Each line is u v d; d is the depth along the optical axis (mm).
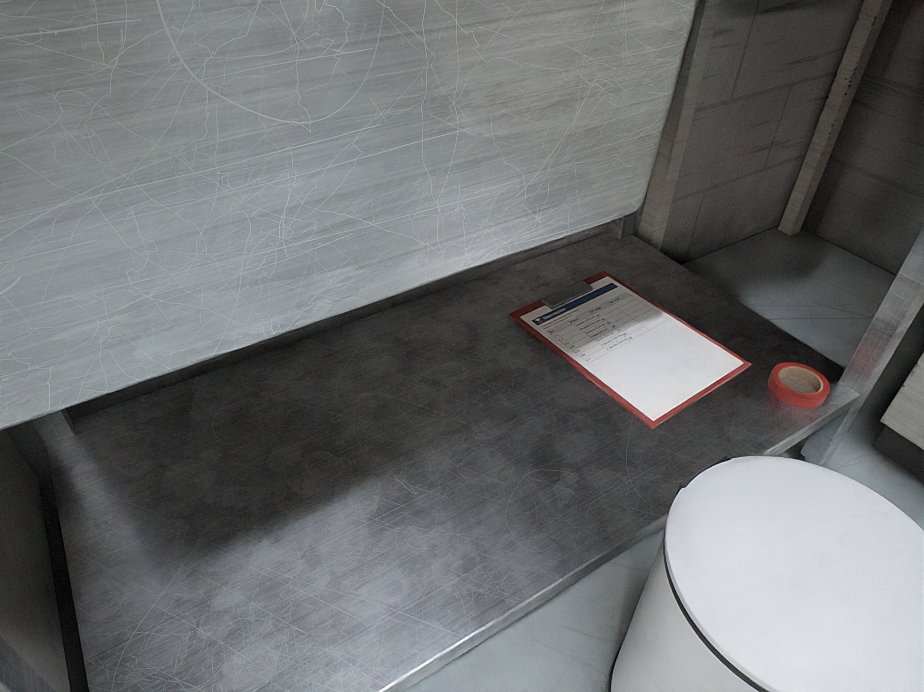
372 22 285
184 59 253
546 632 878
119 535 761
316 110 295
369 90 303
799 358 1013
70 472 831
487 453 861
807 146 1583
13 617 641
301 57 277
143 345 319
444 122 336
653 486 822
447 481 825
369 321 1077
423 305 1112
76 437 877
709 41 1119
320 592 708
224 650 659
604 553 749
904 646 489
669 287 1159
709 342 1033
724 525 568
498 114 352
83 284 285
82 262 279
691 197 1442
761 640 498
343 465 844
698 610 529
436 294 1137
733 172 1475
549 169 398
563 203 424
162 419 903
